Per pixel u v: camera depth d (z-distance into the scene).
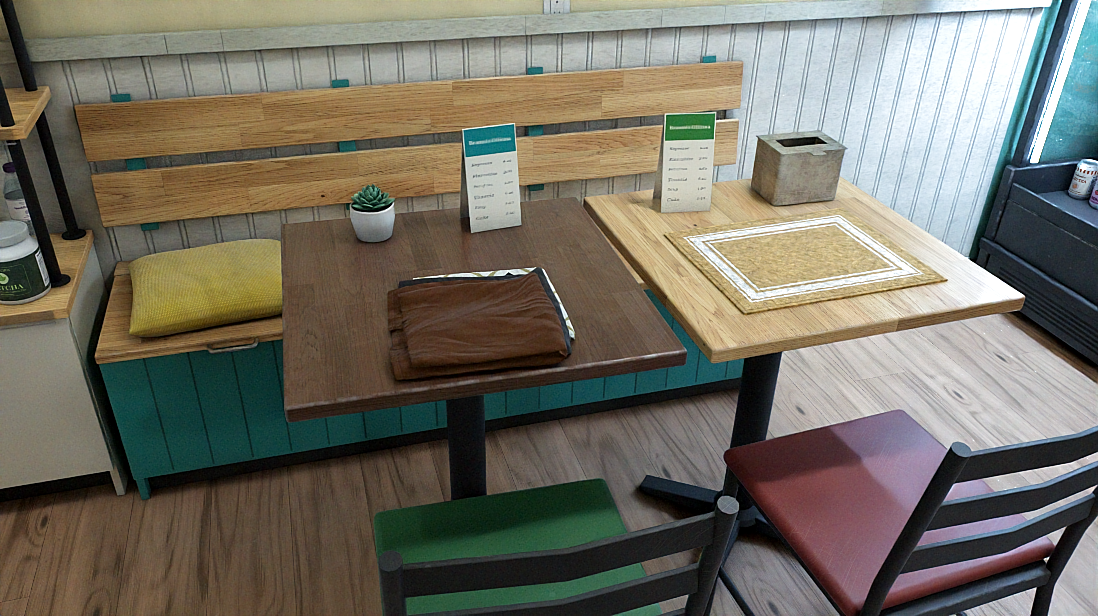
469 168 1.650
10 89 1.909
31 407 1.908
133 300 1.910
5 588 1.864
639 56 2.312
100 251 2.160
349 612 1.827
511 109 2.255
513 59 2.217
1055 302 2.733
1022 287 2.853
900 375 2.606
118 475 2.081
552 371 1.307
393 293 1.442
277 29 1.999
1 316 1.780
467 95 2.208
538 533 1.412
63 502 2.086
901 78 2.588
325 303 1.457
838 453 1.596
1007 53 2.652
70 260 1.985
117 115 1.995
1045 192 2.902
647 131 2.389
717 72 2.380
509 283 1.461
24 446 1.950
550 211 1.787
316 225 1.710
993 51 2.633
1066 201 2.843
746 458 1.579
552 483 2.175
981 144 2.803
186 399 1.974
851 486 1.521
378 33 2.068
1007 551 1.258
